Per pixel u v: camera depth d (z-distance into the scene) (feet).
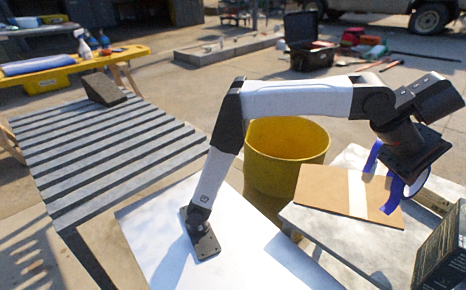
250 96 1.308
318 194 2.359
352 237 1.977
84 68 6.151
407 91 1.231
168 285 1.893
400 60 12.654
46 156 2.980
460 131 7.088
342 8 22.063
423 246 1.760
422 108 1.190
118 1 25.777
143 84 10.794
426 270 1.496
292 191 3.299
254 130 3.910
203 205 1.929
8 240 4.302
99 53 6.639
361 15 29.868
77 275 3.762
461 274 1.286
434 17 18.104
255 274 1.956
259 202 3.625
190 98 9.395
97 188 2.500
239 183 5.443
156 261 2.060
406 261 1.798
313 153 3.922
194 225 2.131
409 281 1.679
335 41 17.572
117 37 20.300
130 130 3.472
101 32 11.594
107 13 23.683
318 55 11.182
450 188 2.413
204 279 1.929
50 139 3.364
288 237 2.317
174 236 2.264
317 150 3.789
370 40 14.866
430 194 2.133
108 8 24.416
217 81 10.914
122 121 3.752
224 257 2.083
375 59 13.100
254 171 3.372
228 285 1.888
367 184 2.461
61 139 3.303
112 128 3.529
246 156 3.458
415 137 1.335
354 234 2.000
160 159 2.916
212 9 31.737
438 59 13.329
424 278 1.470
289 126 4.032
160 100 9.296
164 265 2.030
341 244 1.927
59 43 18.707
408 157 1.441
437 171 5.646
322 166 2.725
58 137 3.426
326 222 2.106
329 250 1.902
